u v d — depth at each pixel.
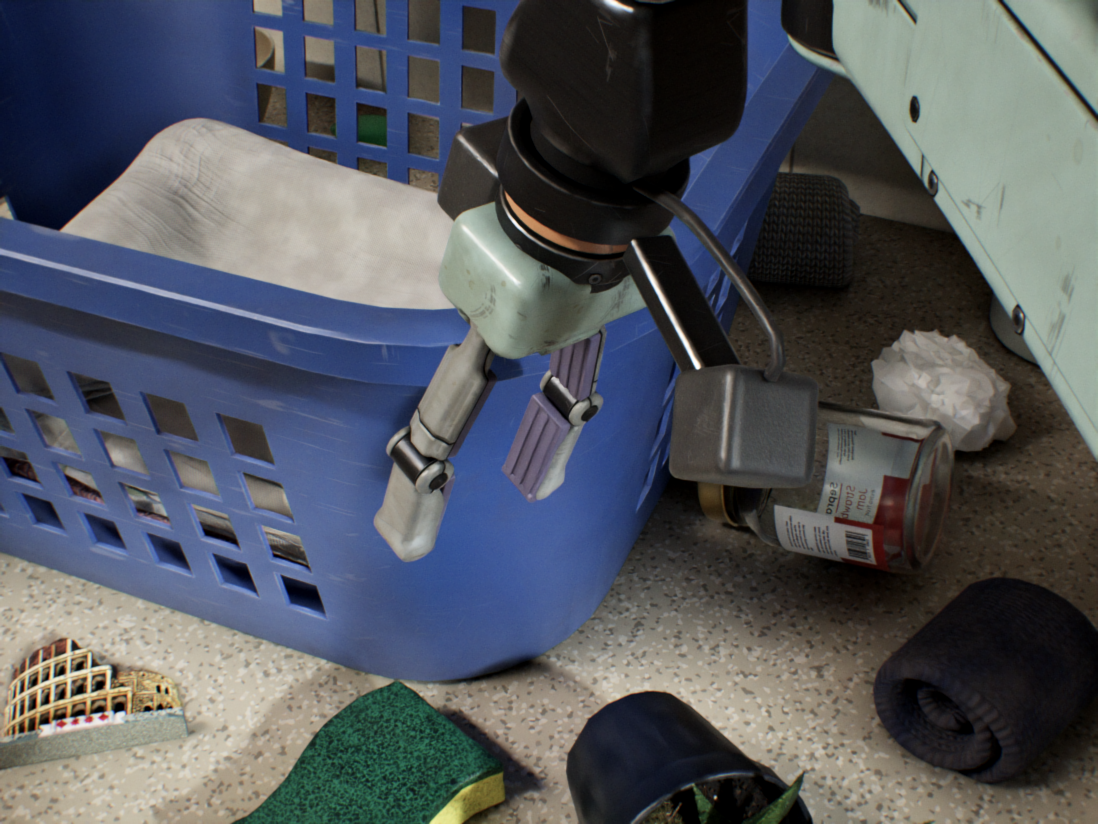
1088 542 0.738
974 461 0.785
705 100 0.341
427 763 0.613
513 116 0.364
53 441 0.751
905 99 0.245
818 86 0.614
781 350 0.314
